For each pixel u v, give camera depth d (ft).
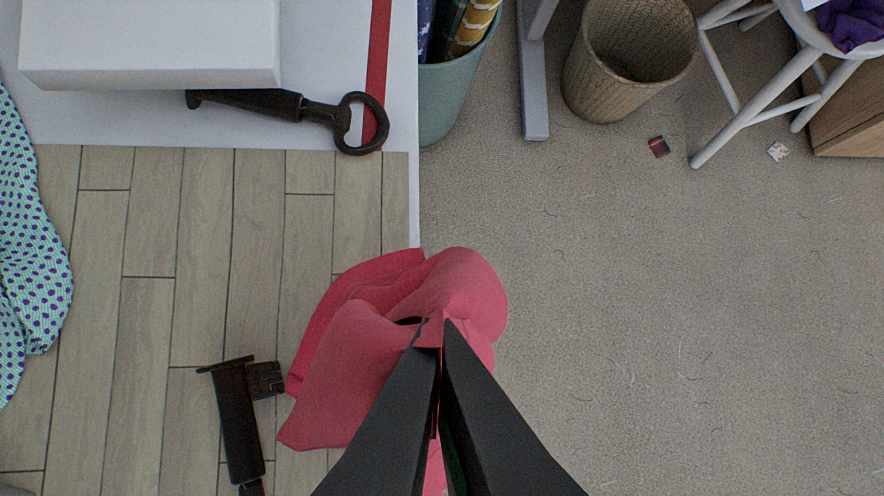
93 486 1.273
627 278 4.636
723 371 4.570
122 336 1.343
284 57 1.534
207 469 1.307
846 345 4.736
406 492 0.235
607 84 4.177
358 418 0.440
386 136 1.490
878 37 3.403
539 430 4.313
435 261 1.404
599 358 4.477
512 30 4.974
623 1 4.401
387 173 1.497
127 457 1.293
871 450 4.578
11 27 1.466
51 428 1.287
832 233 4.930
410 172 1.509
